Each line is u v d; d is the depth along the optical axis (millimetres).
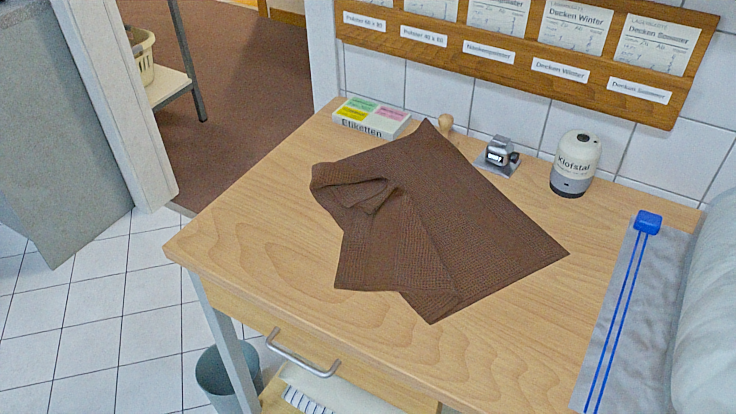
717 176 894
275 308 807
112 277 1954
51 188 1853
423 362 732
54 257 1962
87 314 1835
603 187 988
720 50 776
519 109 1017
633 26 803
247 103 2794
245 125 2648
